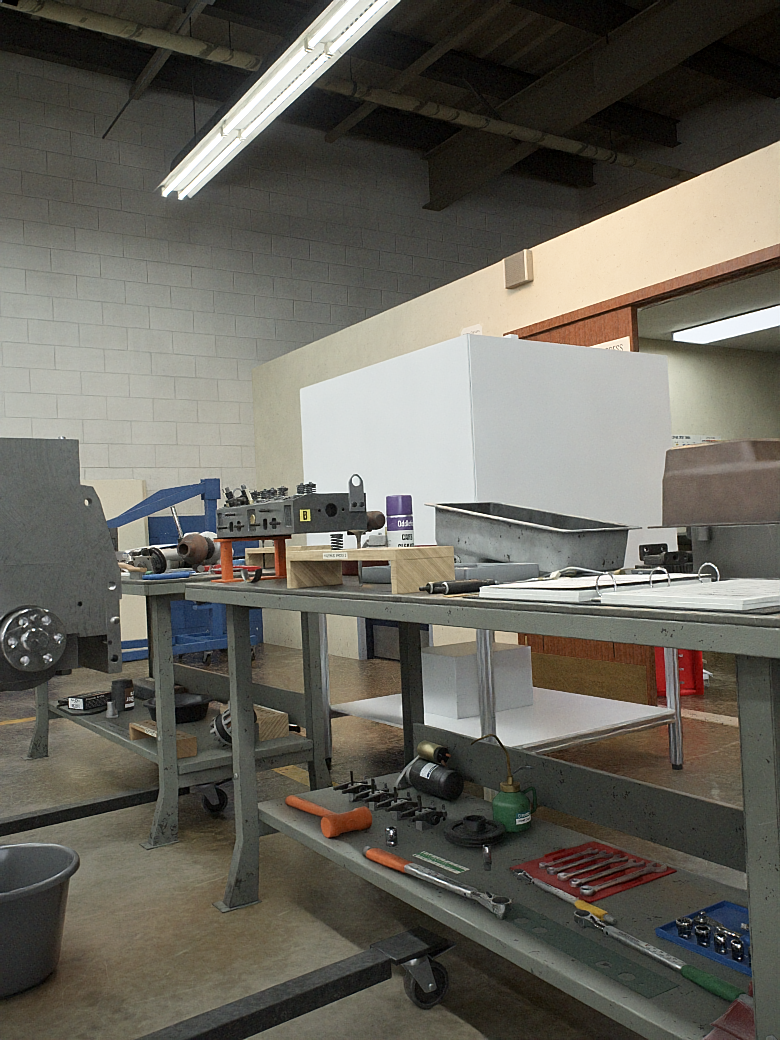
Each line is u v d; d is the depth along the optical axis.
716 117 9.242
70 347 7.595
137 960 2.081
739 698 1.095
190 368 8.159
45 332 7.491
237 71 8.239
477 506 2.375
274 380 8.078
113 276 7.816
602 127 9.130
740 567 1.419
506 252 10.244
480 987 1.885
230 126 5.985
